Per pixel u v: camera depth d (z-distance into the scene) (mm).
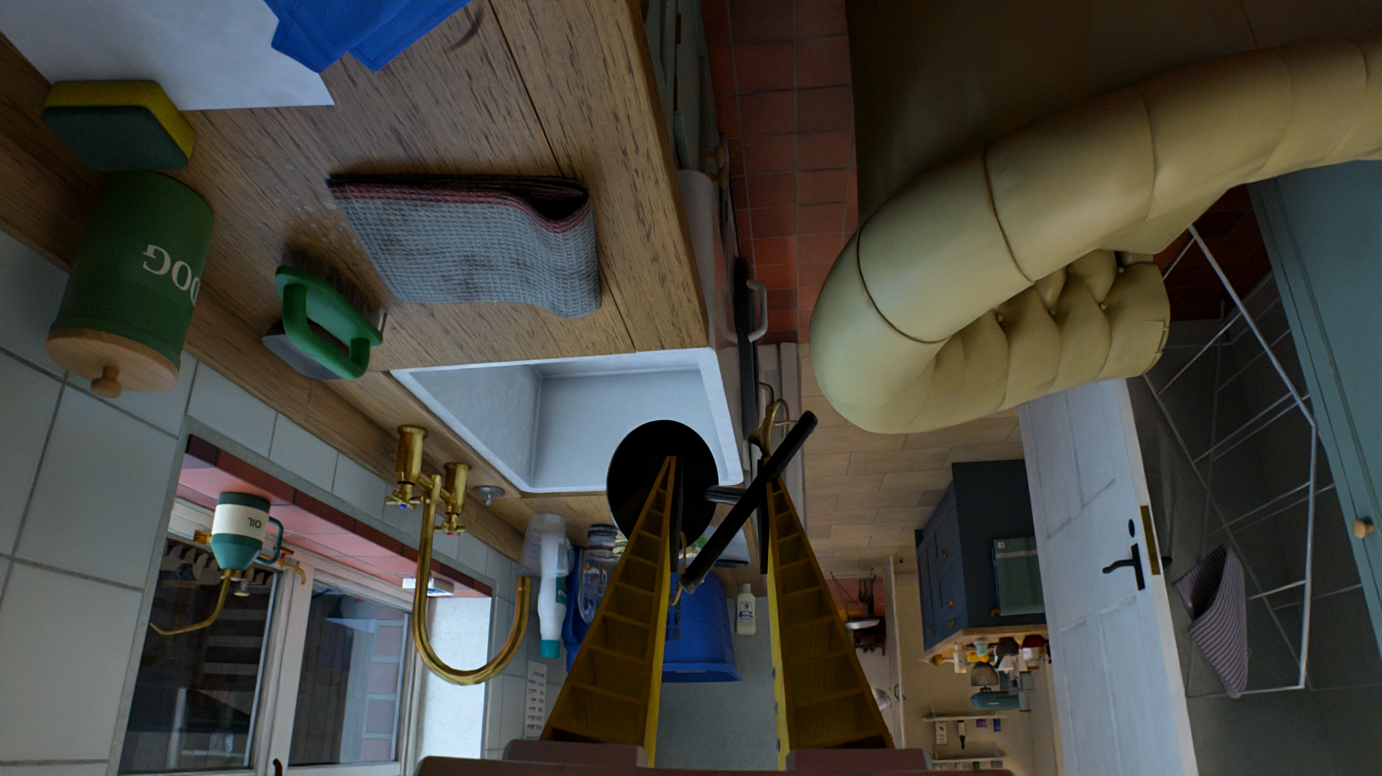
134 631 715
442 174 656
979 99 1043
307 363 967
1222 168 857
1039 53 1004
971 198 912
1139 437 2744
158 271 616
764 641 2674
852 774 101
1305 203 1708
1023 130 906
